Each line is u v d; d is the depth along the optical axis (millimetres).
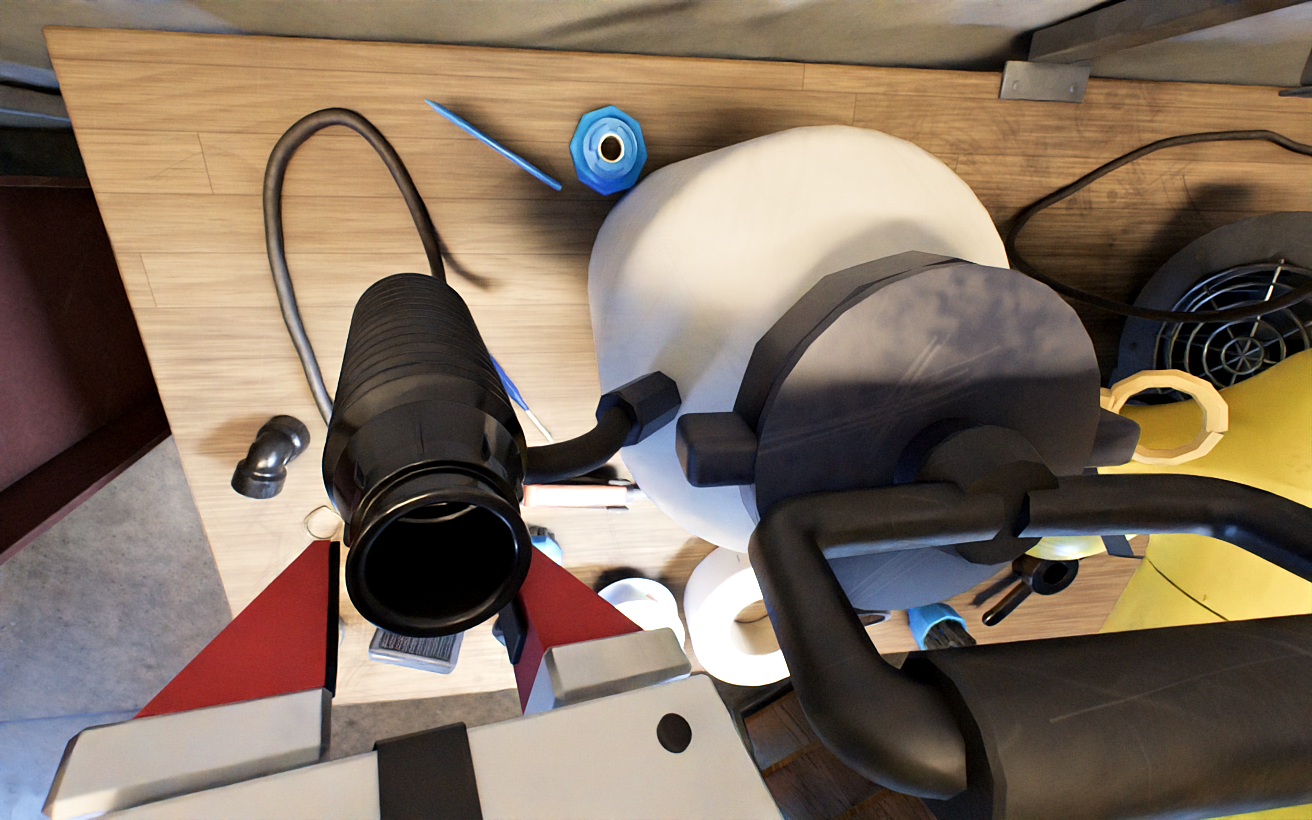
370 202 440
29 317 700
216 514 516
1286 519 128
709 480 162
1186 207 534
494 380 149
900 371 152
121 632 1557
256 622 101
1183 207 533
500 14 459
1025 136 489
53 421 727
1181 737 73
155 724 79
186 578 1525
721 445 159
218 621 1586
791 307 175
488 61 416
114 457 729
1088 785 70
